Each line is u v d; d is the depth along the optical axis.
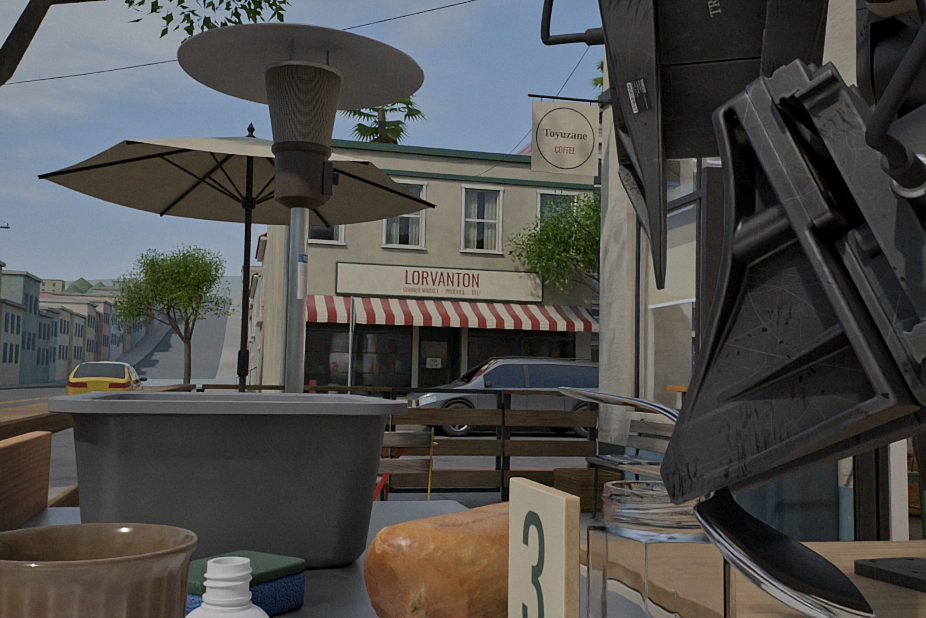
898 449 4.638
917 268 0.226
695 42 0.363
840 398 0.251
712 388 0.277
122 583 0.354
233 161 5.335
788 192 0.250
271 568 0.603
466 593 0.482
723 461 0.272
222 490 0.723
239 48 3.004
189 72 3.071
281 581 0.609
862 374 0.247
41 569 0.340
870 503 4.474
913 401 0.237
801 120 0.260
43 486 1.048
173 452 0.712
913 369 0.235
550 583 0.391
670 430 6.398
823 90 0.245
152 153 4.841
